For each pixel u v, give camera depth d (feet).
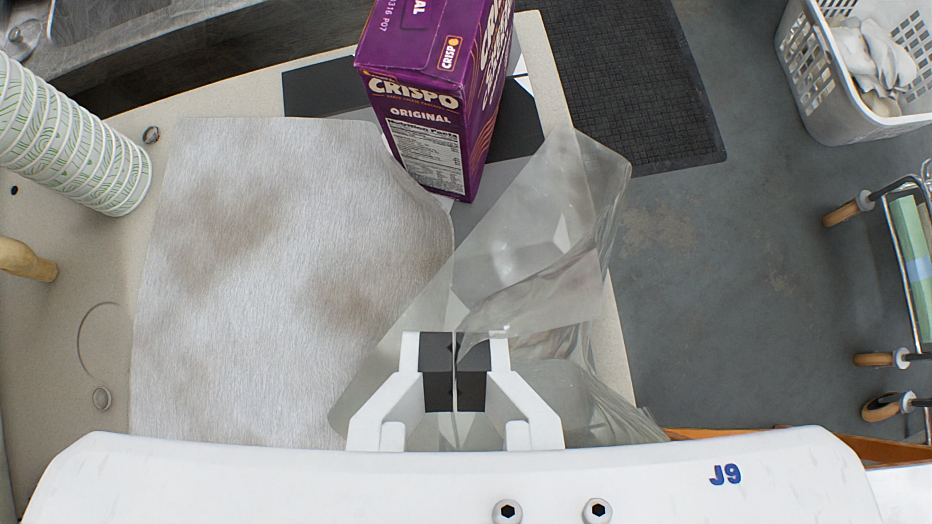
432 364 0.486
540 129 1.607
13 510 1.544
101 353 1.629
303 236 1.608
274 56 2.307
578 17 4.796
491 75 1.207
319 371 1.501
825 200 4.262
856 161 4.289
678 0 4.761
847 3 4.593
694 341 4.184
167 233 1.669
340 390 1.506
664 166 4.465
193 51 2.113
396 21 0.941
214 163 1.696
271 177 1.659
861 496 0.311
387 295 1.548
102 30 2.261
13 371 1.656
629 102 4.592
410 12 0.941
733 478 0.342
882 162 4.256
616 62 4.675
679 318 4.232
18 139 1.136
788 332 4.100
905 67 3.659
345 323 1.544
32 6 1.906
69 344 1.649
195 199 1.679
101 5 2.257
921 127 4.263
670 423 4.085
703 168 4.437
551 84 1.640
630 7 4.769
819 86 4.200
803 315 4.109
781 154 4.384
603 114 4.595
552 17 4.821
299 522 0.338
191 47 1.892
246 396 1.543
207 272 1.626
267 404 1.531
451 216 1.585
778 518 0.312
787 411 3.979
